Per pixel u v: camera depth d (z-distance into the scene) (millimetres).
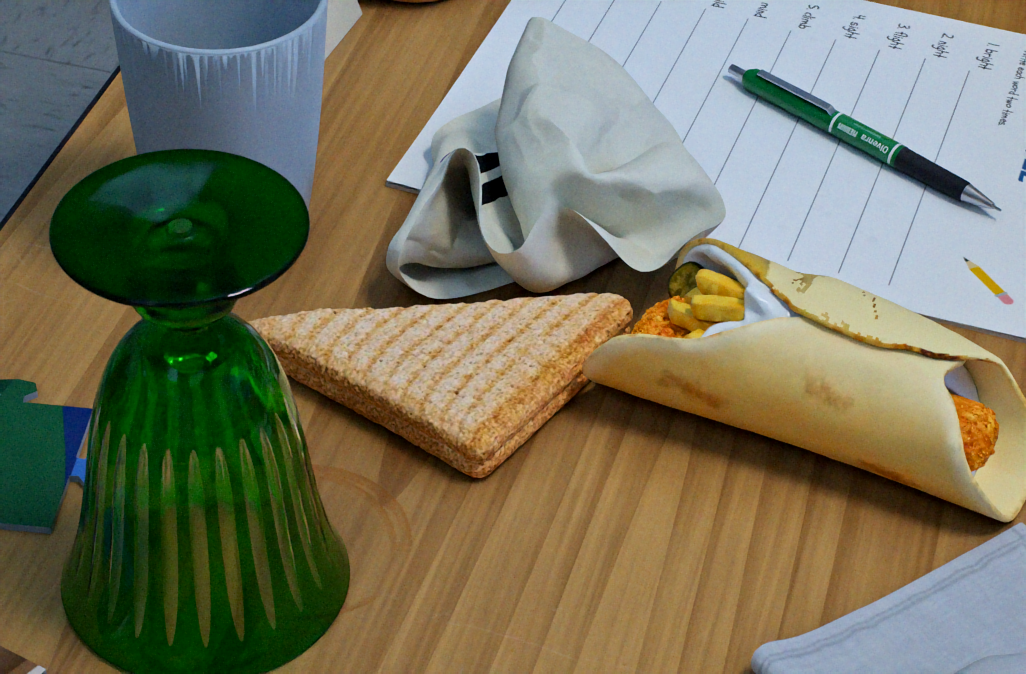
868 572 785
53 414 826
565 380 831
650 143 928
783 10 1053
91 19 2382
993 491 813
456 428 805
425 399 815
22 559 775
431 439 814
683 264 857
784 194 945
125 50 834
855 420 793
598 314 854
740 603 772
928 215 938
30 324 868
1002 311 891
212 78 822
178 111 835
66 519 791
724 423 829
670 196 883
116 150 955
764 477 819
